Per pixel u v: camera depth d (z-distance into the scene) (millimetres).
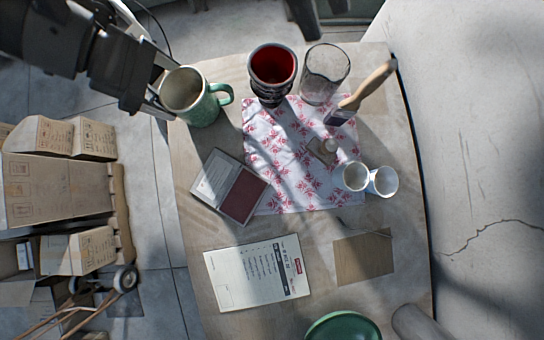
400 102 359
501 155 209
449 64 257
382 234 338
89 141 989
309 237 348
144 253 1189
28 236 903
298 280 342
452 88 262
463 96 247
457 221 291
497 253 225
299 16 151
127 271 1093
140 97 209
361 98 226
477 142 239
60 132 849
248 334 339
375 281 344
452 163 289
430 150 334
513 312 205
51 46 129
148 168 1214
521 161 187
